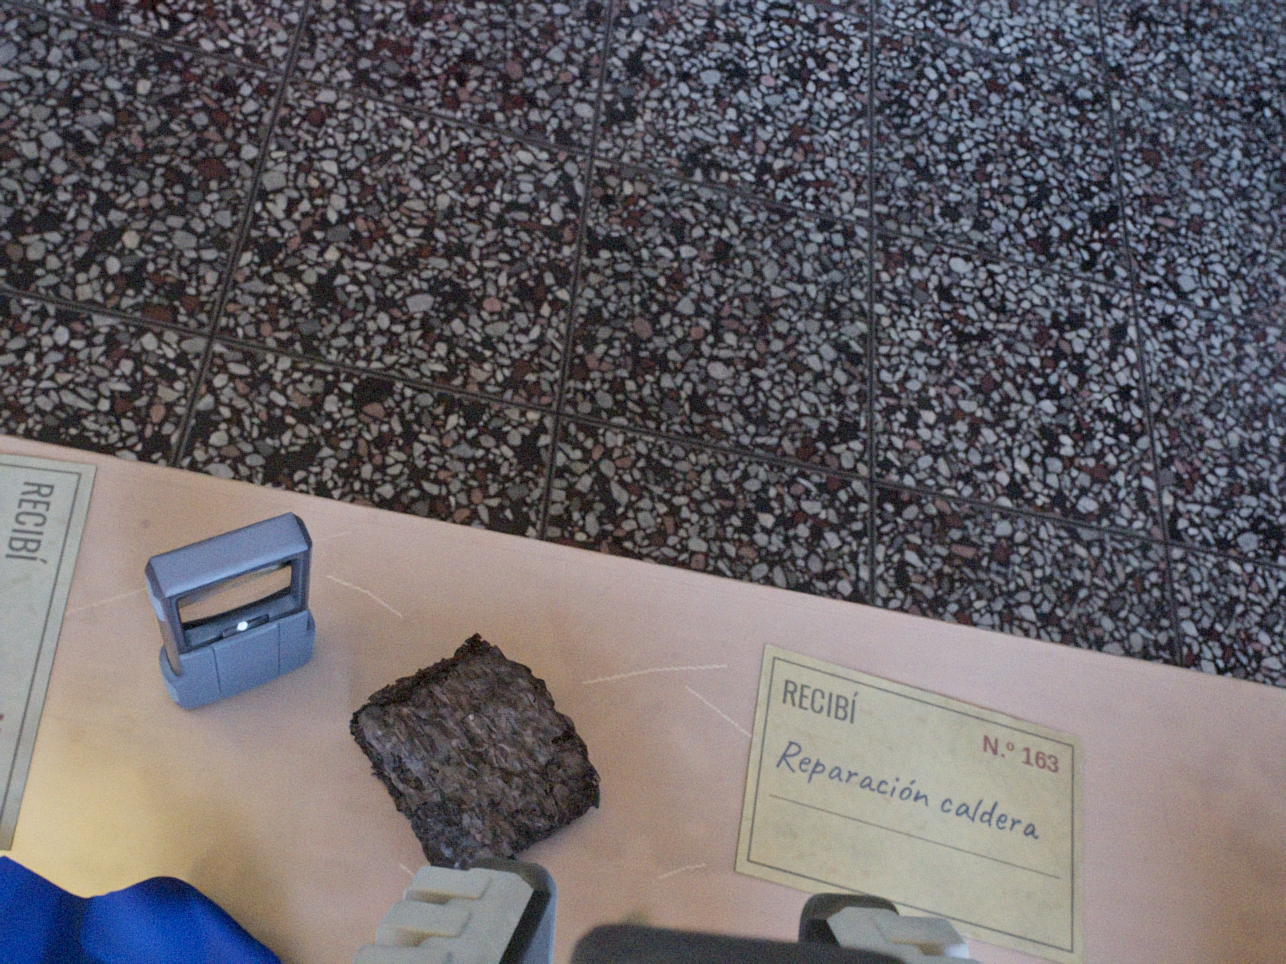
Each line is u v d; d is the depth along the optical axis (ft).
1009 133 5.617
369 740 1.149
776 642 1.407
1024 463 4.807
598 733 1.306
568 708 1.310
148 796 1.169
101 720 1.188
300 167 4.561
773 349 4.749
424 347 4.359
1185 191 5.740
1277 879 1.435
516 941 0.475
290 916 1.154
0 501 1.253
